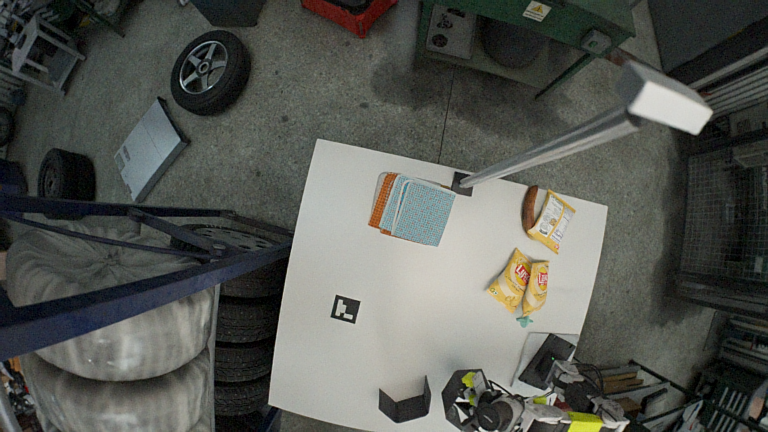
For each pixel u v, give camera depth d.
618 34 0.855
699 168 1.667
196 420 0.464
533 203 0.760
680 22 1.440
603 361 1.509
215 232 1.265
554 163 1.662
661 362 1.483
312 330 0.747
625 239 1.607
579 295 0.756
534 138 1.678
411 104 1.697
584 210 0.785
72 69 1.771
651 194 1.641
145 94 1.716
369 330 0.749
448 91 1.707
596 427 0.334
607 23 0.819
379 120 1.686
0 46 1.033
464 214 0.784
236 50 1.551
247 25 1.683
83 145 1.676
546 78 1.565
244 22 1.641
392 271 0.767
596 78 1.733
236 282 0.943
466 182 0.709
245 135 1.676
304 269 0.767
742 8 0.733
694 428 1.045
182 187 1.640
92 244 0.514
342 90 1.706
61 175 1.278
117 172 1.650
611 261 1.592
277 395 0.720
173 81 1.530
